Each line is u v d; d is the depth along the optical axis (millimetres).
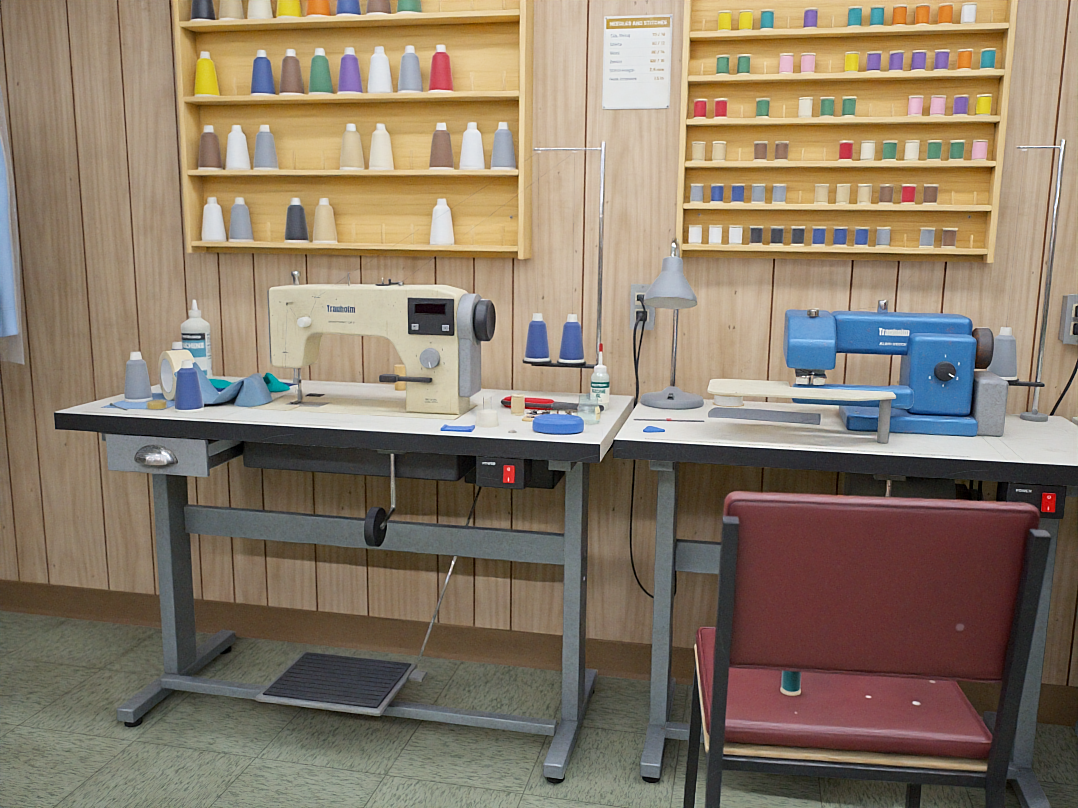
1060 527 2283
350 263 2542
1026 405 2253
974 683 2385
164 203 2625
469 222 2443
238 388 2207
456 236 2457
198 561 2799
